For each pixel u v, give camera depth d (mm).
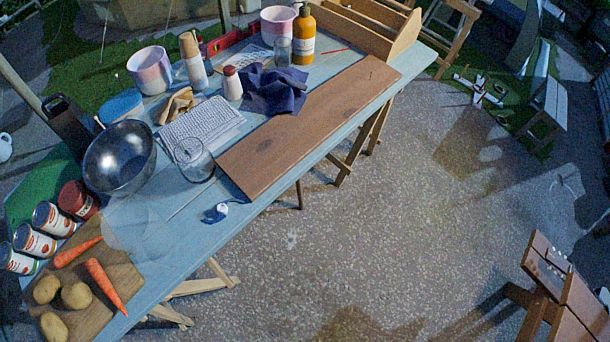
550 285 842
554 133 1530
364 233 1375
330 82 800
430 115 1862
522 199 1572
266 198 615
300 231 1353
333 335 1111
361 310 1177
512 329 1125
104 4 1953
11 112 1468
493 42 2748
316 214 1406
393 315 1171
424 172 1599
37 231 427
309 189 1475
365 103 768
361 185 1515
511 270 1308
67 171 564
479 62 2401
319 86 787
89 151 521
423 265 1307
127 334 988
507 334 1112
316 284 1227
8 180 1264
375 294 1220
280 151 658
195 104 740
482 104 2026
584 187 1715
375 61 883
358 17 980
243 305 1145
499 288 1251
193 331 1054
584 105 2495
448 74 2175
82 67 1911
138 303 463
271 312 1143
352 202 1457
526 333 801
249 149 653
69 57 2003
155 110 721
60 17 2560
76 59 1980
